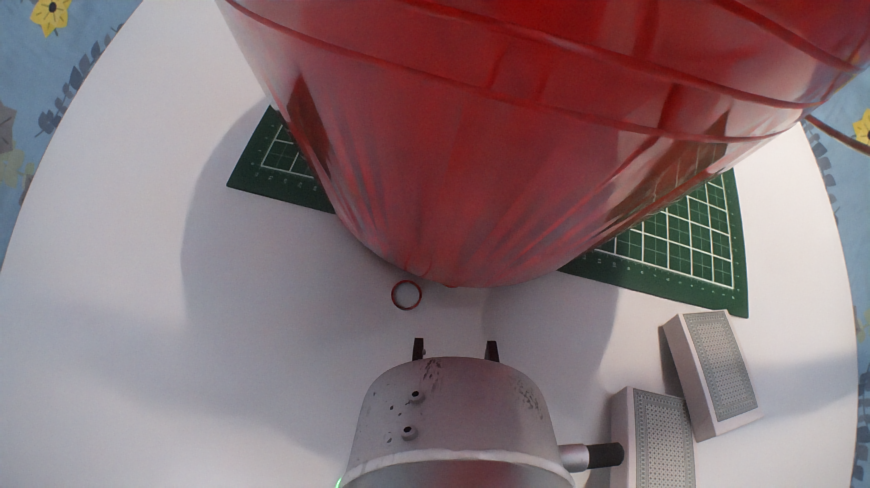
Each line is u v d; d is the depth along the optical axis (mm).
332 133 95
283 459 198
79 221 245
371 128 81
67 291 221
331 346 227
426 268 193
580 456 112
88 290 224
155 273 235
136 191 259
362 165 104
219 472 190
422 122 71
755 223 285
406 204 117
